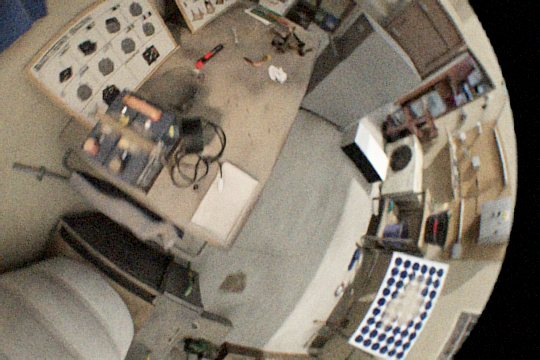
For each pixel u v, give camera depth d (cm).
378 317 62.3
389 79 69.9
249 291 120.4
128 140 34.7
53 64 29.1
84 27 30.4
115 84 46.9
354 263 129.7
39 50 25.1
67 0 21.6
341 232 136.4
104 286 55.6
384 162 133.0
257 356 94.8
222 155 52.9
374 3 101.9
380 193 150.2
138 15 40.5
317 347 105.3
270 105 58.0
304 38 69.7
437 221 53.5
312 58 66.7
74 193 75.9
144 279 71.9
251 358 102.6
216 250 124.9
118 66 44.9
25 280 28.5
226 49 61.4
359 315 100.0
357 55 70.8
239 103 56.8
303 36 70.0
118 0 32.7
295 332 113.6
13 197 36.9
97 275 58.4
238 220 48.5
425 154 105.8
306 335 112.9
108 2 31.0
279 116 57.5
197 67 57.5
